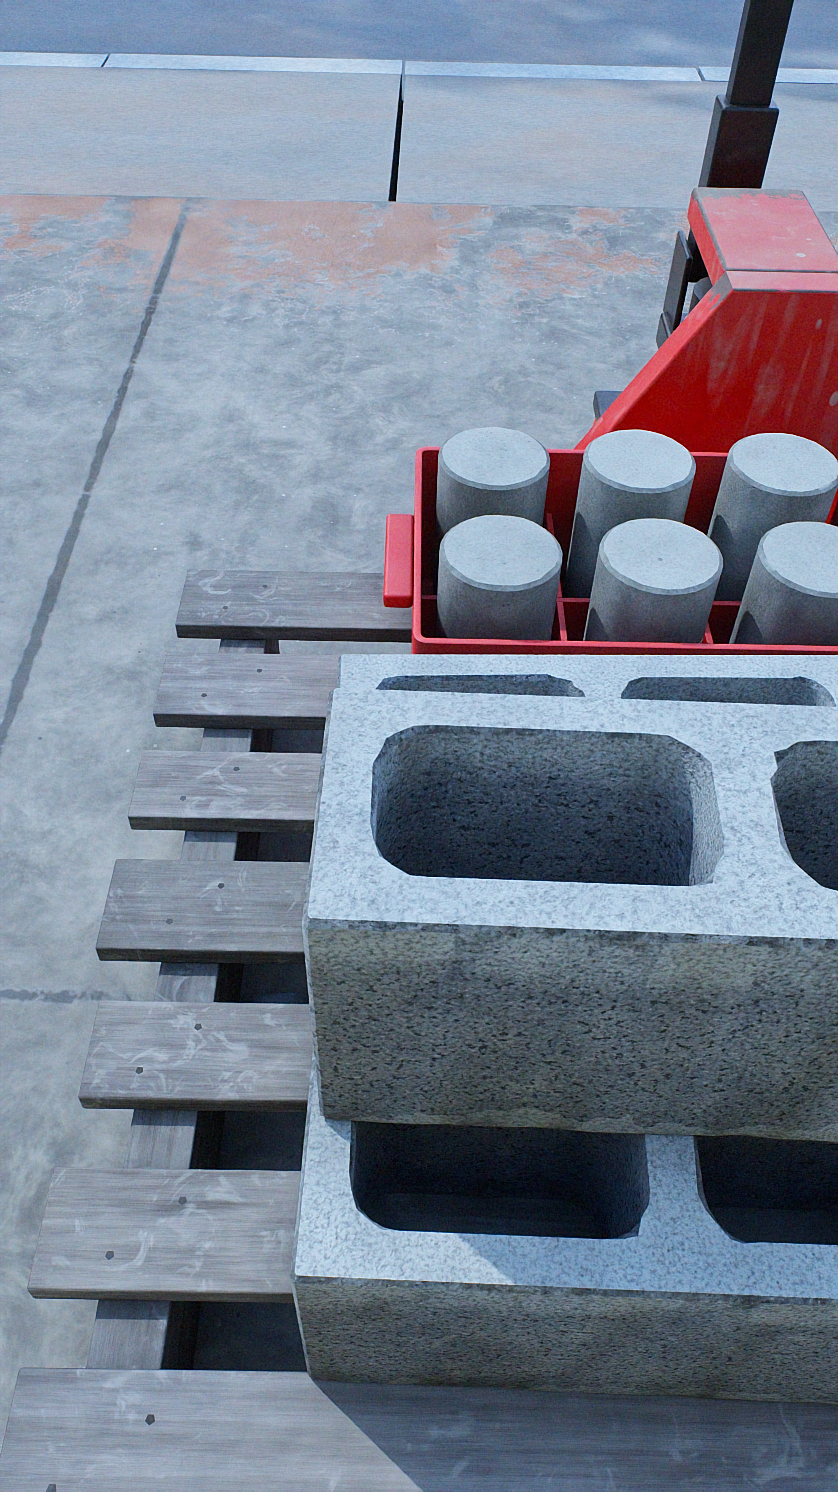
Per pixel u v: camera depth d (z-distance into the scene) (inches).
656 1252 21.94
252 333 73.27
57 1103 37.58
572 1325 22.94
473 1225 29.55
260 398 67.88
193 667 43.67
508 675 32.91
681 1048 20.69
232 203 87.08
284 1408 26.61
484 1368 25.57
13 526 58.89
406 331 73.82
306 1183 22.73
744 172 48.65
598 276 79.74
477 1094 22.37
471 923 18.13
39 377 69.07
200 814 38.73
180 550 57.77
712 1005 19.52
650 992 19.27
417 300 76.79
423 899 18.42
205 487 61.56
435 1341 24.13
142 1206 29.72
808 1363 24.35
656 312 76.24
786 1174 28.14
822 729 21.20
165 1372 27.08
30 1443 26.03
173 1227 29.37
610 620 36.28
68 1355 32.45
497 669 33.03
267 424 65.95
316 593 46.81
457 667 33.06
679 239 52.14
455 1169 28.68
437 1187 29.67
